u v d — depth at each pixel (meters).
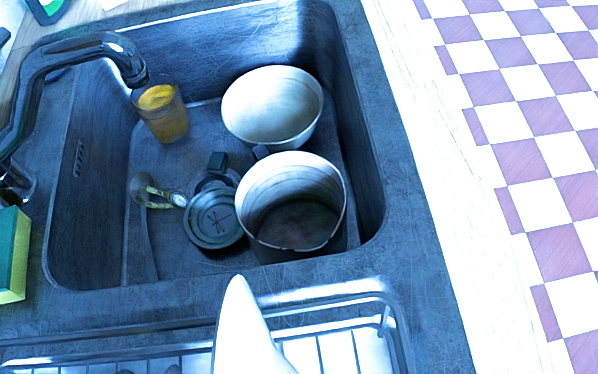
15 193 0.471
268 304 0.414
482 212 0.440
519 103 1.653
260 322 0.200
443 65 1.780
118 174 0.670
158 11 0.645
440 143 0.485
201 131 0.735
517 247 1.365
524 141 1.564
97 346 0.404
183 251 0.628
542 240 1.368
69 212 0.518
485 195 0.449
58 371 0.356
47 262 0.452
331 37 0.657
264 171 0.565
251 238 0.501
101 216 0.594
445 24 1.906
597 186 1.446
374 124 0.502
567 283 1.289
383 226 0.441
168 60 0.690
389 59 0.556
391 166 0.473
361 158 0.562
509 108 1.644
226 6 0.635
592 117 1.596
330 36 0.659
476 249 0.421
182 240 0.637
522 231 1.391
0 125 0.562
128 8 0.664
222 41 0.678
